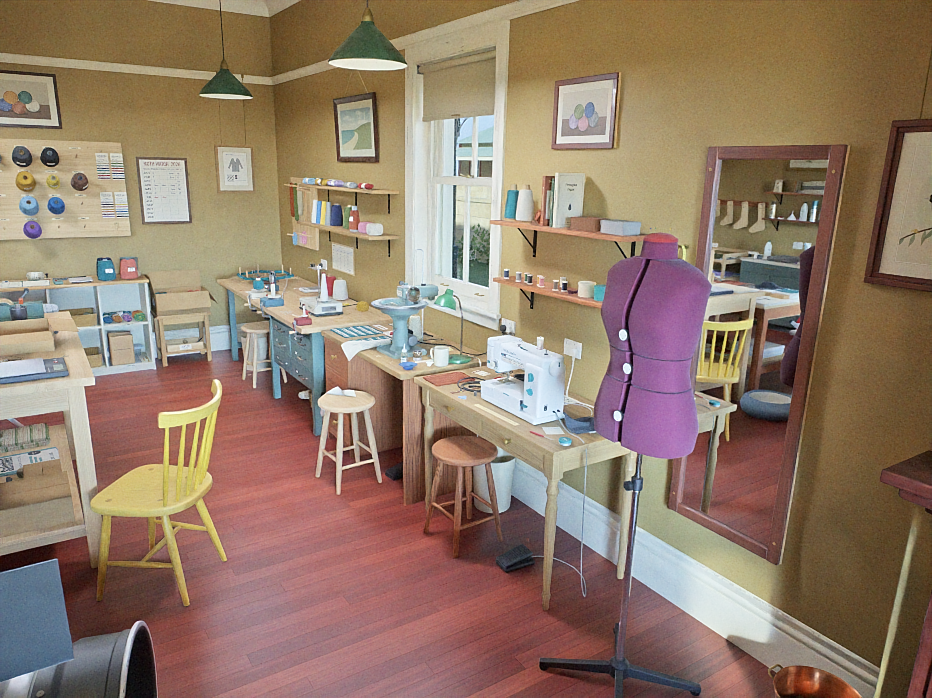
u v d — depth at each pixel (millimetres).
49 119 5485
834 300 2172
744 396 2478
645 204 2775
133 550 3201
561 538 3390
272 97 6389
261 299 5018
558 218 2998
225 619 2732
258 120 6369
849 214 2099
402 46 4246
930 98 1877
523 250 3491
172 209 6136
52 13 5345
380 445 4364
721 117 2431
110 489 2838
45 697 1669
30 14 5272
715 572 2708
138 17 5662
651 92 2679
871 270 2040
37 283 5431
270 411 5038
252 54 6206
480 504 3632
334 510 3614
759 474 2466
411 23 4137
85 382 2821
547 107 3201
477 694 2372
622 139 2835
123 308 6092
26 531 2923
